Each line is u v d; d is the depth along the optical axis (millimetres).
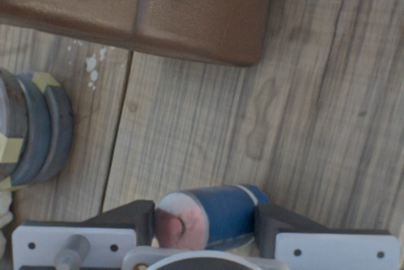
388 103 233
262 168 273
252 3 254
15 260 178
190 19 220
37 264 179
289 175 263
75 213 369
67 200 375
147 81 328
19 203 413
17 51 421
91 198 359
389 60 233
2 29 436
